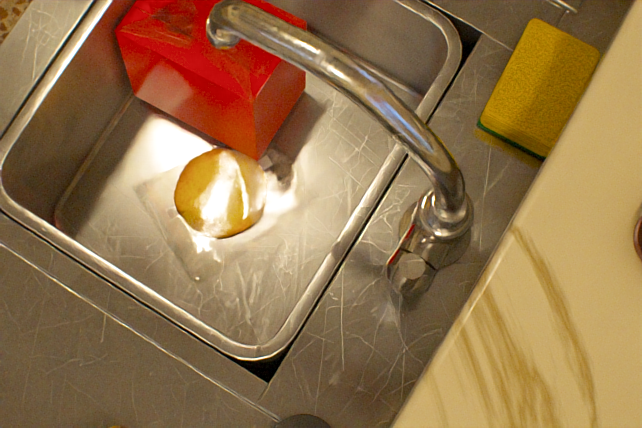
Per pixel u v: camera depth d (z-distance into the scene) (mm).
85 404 796
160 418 794
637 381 602
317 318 811
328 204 1013
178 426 792
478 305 613
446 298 814
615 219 624
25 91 852
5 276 818
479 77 854
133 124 1031
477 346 607
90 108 960
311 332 809
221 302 992
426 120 848
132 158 1023
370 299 814
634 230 609
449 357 606
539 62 817
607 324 610
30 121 850
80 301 813
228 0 611
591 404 600
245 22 599
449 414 599
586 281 616
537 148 822
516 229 623
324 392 798
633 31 651
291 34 592
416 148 623
